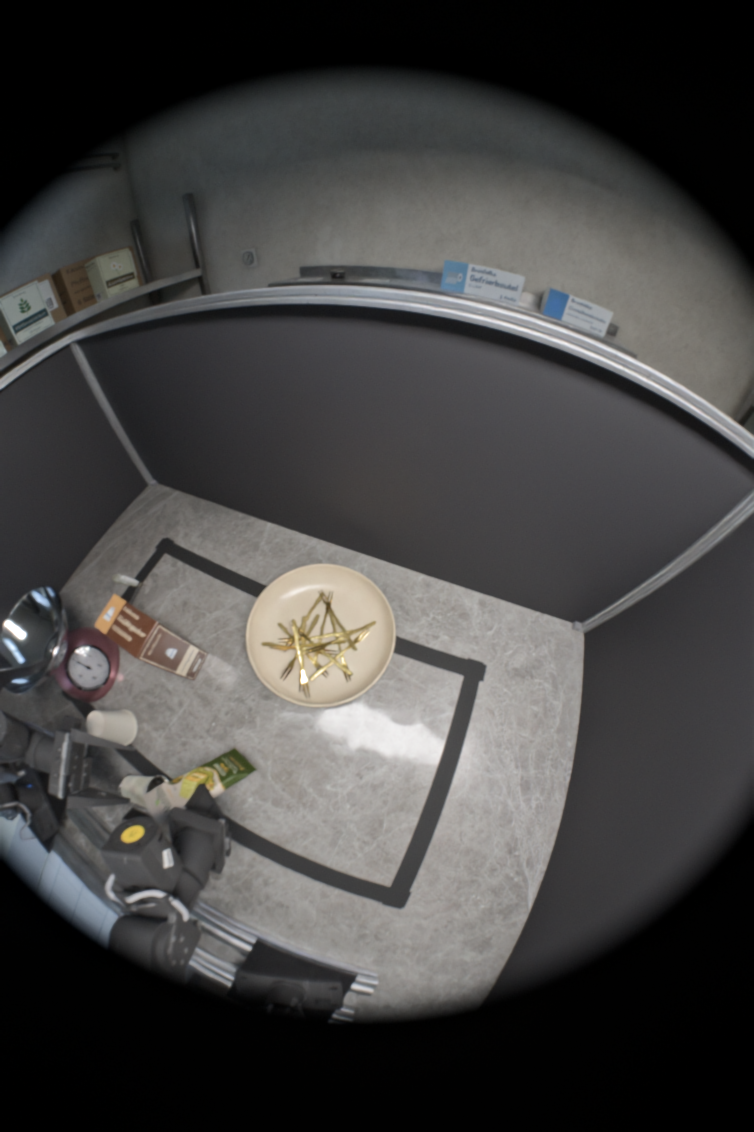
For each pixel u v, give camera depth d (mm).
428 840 360
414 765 446
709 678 215
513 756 444
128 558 688
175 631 580
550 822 354
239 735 466
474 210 522
